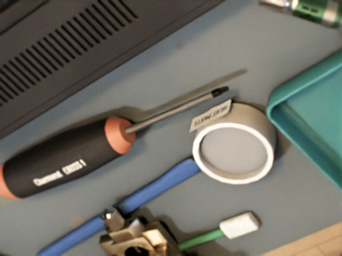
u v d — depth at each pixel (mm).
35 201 608
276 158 549
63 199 602
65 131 555
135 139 560
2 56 503
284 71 510
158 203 589
